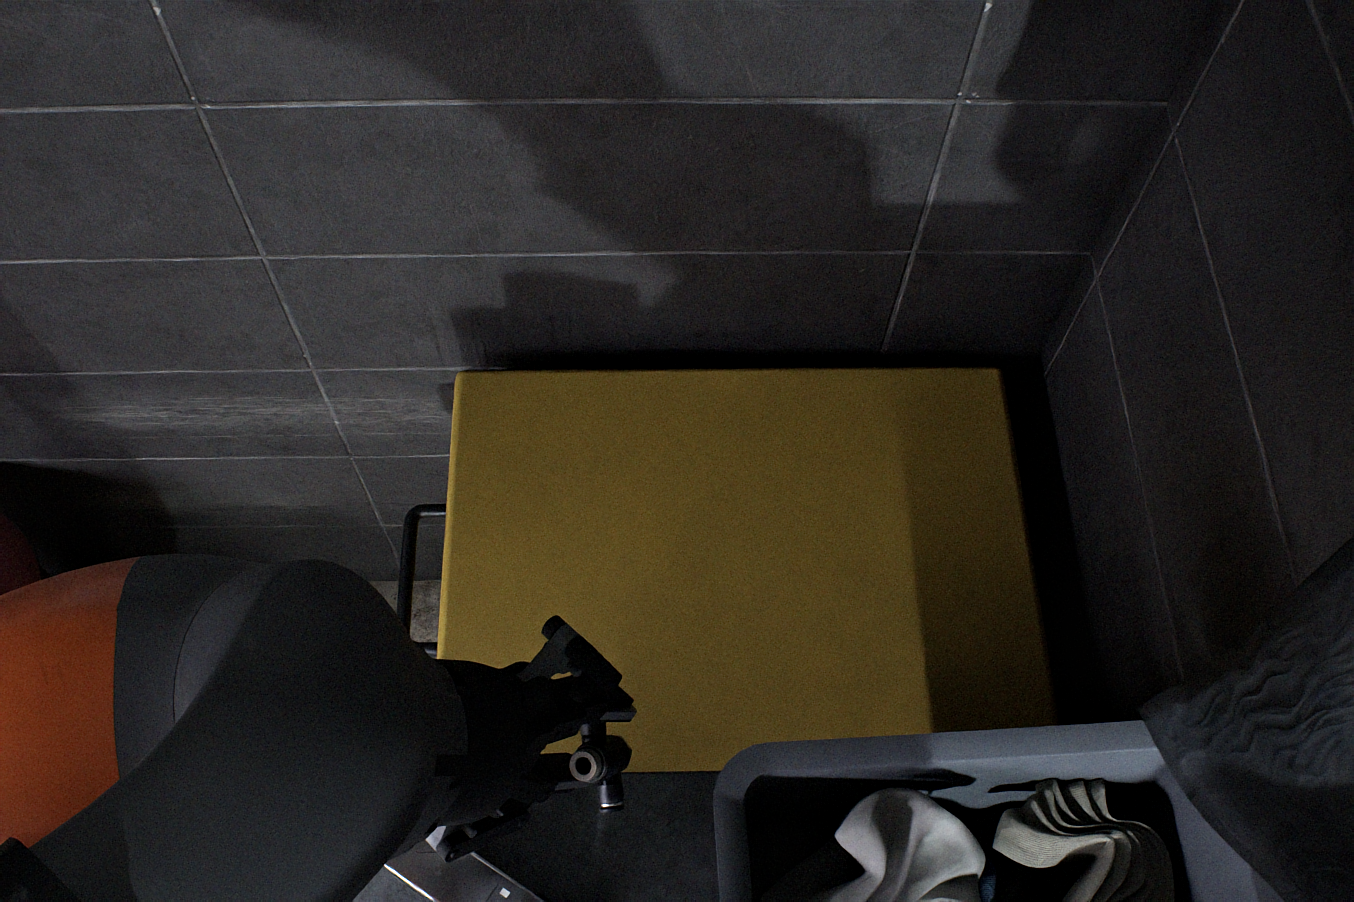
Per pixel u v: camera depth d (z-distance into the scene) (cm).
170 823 32.1
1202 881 71.1
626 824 80.8
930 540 117.7
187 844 32.1
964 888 68.4
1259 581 84.0
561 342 127.1
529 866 79.5
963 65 93.9
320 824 35.4
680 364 131.3
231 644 36.0
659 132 100.0
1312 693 41.3
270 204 106.6
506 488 119.4
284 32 89.5
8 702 36.4
